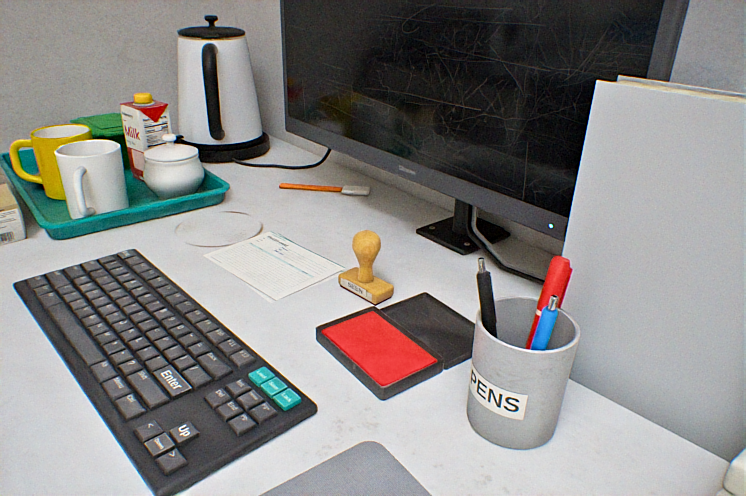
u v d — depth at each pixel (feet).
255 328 1.899
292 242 2.470
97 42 3.451
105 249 2.380
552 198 1.735
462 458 1.421
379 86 2.190
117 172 2.553
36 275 2.173
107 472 1.354
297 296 2.087
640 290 1.462
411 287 2.167
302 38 2.483
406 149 2.171
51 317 1.850
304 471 1.372
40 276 2.062
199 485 1.328
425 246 2.485
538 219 1.798
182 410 1.490
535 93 1.680
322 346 1.813
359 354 1.712
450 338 1.860
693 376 1.430
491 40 1.746
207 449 1.374
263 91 3.929
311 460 1.403
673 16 1.345
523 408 1.377
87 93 3.516
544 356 1.304
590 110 1.564
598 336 1.590
